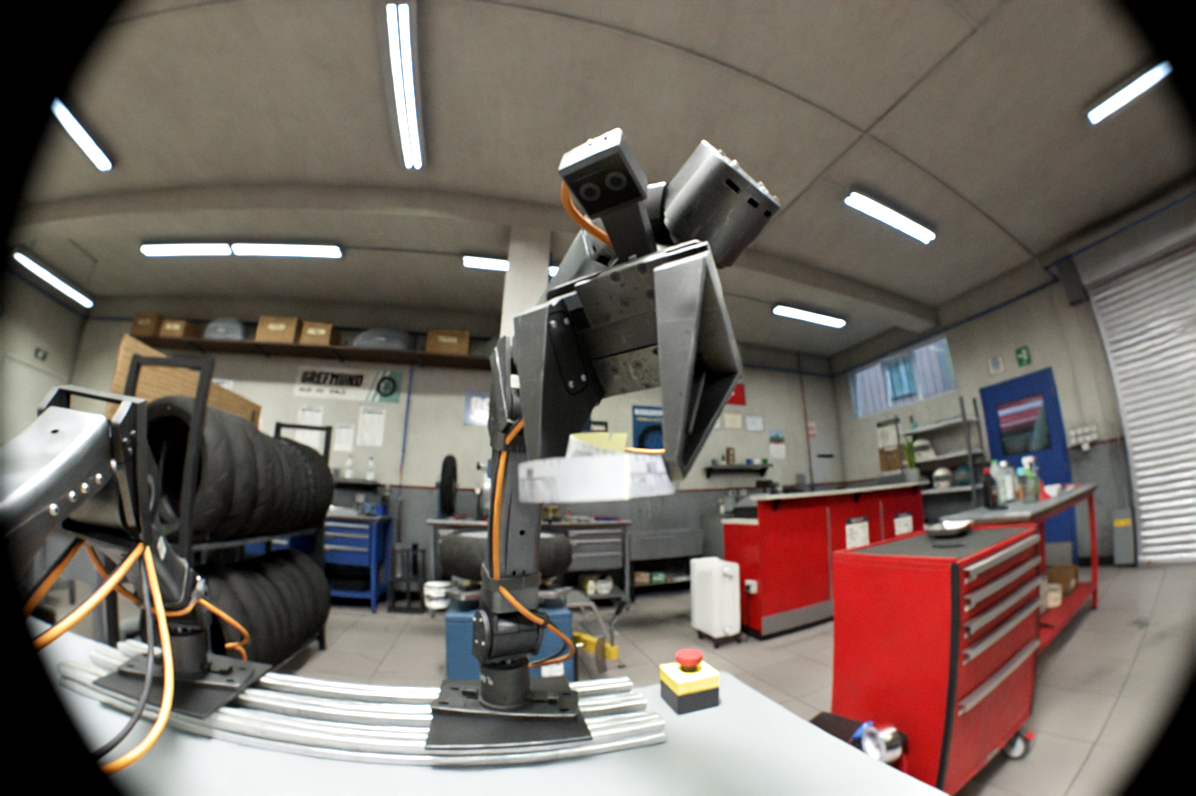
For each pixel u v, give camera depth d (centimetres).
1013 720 79.7
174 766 18.2
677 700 48.7
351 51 153.0
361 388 410.2
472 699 43.5
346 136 208.3
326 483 226.5
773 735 40.2
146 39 92.9
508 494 44.0
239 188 220.2
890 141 219.6
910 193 265.0
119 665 24.1
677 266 18.2
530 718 40.9
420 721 39.2
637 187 23.1
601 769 35.8
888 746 67.2
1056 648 138.9
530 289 277.7
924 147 218.0
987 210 265.0
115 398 18.2
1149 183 168.8
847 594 113.7
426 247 341.2
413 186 264.7
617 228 25.4
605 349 24.3
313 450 229.3
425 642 259.4
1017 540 94.5
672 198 27.6
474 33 159.1
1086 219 238.5
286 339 358.9
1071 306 280.0
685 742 41.0
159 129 148.6
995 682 75.5
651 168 264.8
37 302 198.6
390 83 173.2
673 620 339.9
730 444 542.1
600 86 198.9
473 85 190.6
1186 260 158.3
